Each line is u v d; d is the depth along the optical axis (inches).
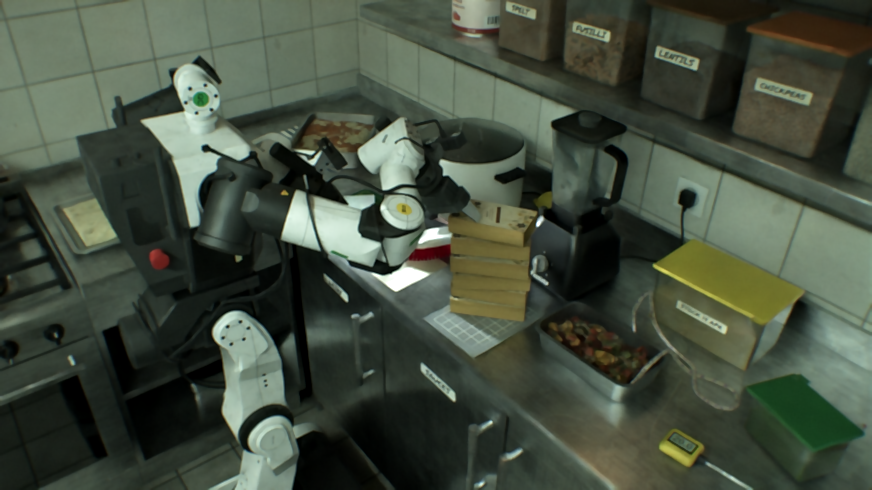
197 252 50.69
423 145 57.72
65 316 68.30
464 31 72.28
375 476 91.75
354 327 70.38
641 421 53.60
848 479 48.94
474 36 71.85
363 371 78.50
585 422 53.51
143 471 89.08
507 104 84.84
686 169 67.18
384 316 69.22
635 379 54.95
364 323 73.77
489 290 62.57
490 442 60.48
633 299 66.56
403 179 50.89
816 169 46.74
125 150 48.09
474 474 60.86
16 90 81.33
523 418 54.48
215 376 95.19
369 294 69.77
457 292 63.67
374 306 70.33
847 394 55.97
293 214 44.62
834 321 59.22
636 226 73.76
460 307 63.97
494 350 60.42
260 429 64.41
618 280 69.15
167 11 88.00
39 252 76.73
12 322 65.41
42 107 83.94
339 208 45.84
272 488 71.59
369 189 84.77
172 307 54.09
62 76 83.78
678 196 68.48
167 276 50.96
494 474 61.84
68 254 72.65
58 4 80.03
